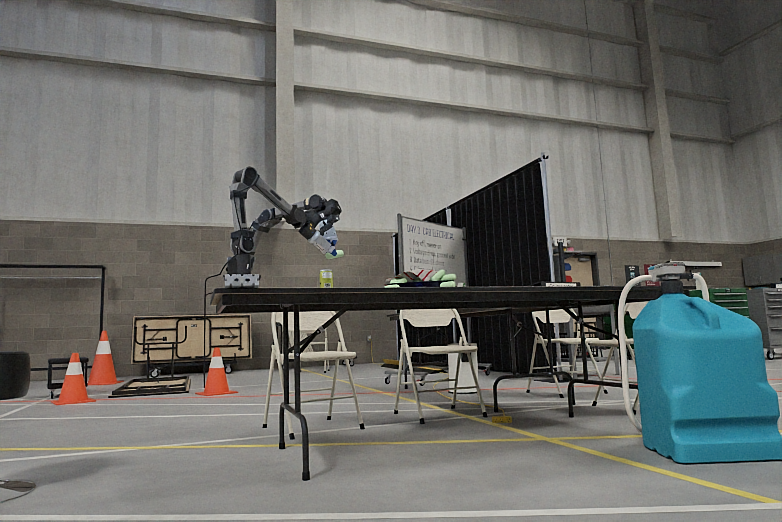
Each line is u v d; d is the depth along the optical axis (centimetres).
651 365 223.2
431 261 614.0
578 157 1233.8
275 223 260.4
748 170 1384.3
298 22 1044.3
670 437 208.3
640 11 1348.5
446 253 638.3
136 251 869.9
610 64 1310.4
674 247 1280.4
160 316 839.6
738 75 1412.3
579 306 313.2
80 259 839.8
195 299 890.5
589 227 1212.5
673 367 210.1
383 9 1115.0
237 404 438.9
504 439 262.8
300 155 1006.0
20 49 845.7
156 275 875.1
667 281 243.3
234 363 818.6
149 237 879.8
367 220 1028.6
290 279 950.3
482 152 1142.1
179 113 937.2
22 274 809.2
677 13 1410.8
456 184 1109.5
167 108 930.0
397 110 1087.3
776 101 1316.0
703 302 220.0
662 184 1279.4
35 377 795.5
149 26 944.0
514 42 1216.4
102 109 892.9
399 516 158.1
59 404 472.2
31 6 881.4
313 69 1035.8
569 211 1205.0
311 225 229.1
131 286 859.7
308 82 1030.0
